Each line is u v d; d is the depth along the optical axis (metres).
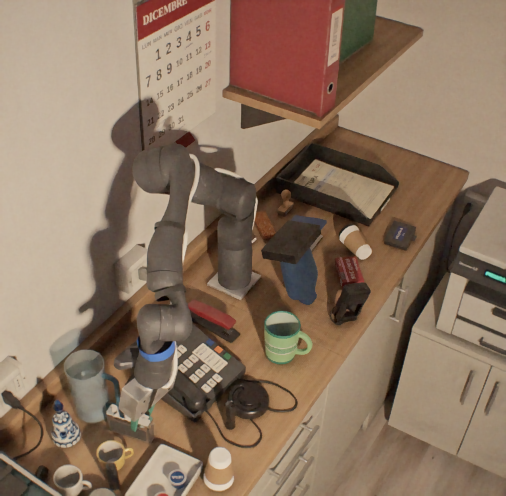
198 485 1.550
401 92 2.522
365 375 2.298
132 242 1.843
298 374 1.804
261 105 1.908
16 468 1.306
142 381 1.454
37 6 1.264
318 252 2.166
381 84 2.549
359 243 2.123
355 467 2.620
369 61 2.116
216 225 2.171
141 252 1.837
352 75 2.040
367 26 2.153
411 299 2.541
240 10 1.808
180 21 1.658
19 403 1.502
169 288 1.365
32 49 1.296
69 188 1.545
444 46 2.336
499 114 2.360
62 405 1.562
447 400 2.453
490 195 2.363
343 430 2.327
